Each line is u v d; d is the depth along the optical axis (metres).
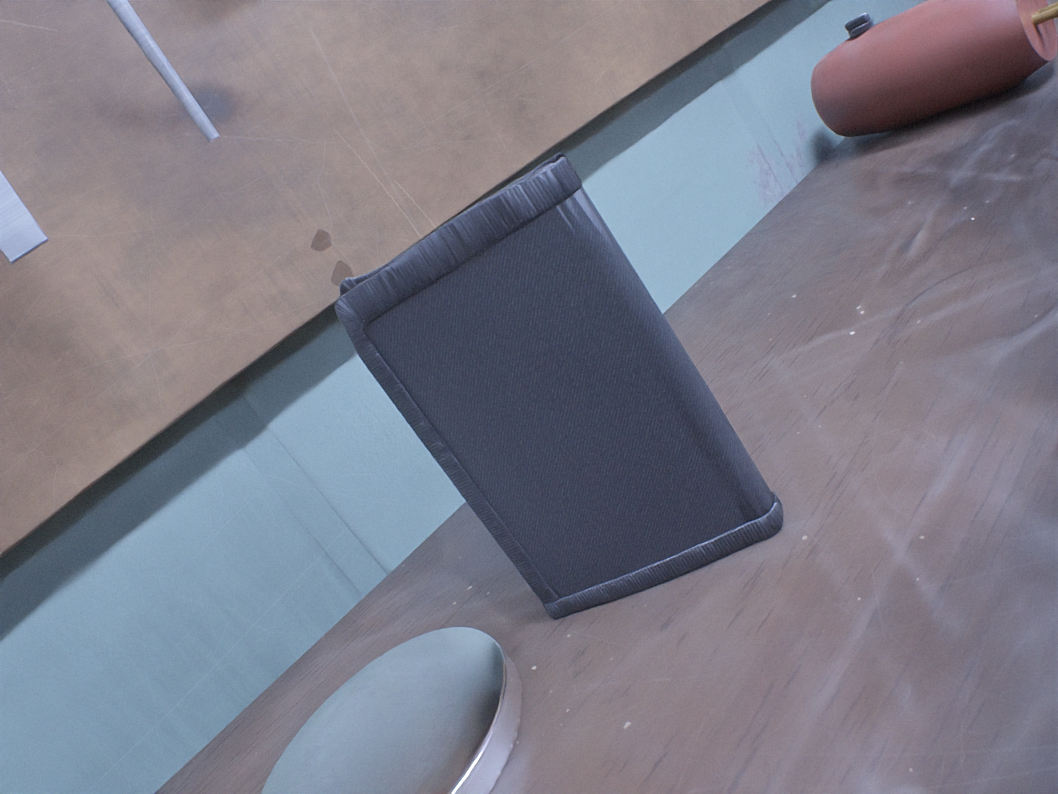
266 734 0.299
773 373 0.313
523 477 0.229
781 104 0.546
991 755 0.129
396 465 0.381
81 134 0.298
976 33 0.408
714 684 0.187
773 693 0.174
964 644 0.153
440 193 0.381
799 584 0.200
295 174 0.344
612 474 0.223
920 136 0.466
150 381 0.309
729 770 0.162
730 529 0.225
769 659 0.183
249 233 0.332
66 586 0.303
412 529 0.383
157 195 0.313
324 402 0.364
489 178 0.396
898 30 0.452
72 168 0.296
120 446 0.301
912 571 0.179
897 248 0.344
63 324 0.292
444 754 0.208
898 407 0.240
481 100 0.396
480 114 0.395
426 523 0.387
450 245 0.201
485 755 0.201
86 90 0.299
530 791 0.191
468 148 0.390
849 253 0.373
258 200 0.335
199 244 0.321
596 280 0.200
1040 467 0.180
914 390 0.242
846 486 0.223
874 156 0.487
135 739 0.312
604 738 0.193
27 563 0.296
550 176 0.191
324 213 0.350
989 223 0.308
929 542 0.184
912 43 0.442
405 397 0.226
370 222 0.361
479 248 0.200
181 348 0.316
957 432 0.212
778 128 0.542
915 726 0.144
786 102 0.549
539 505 0.233
